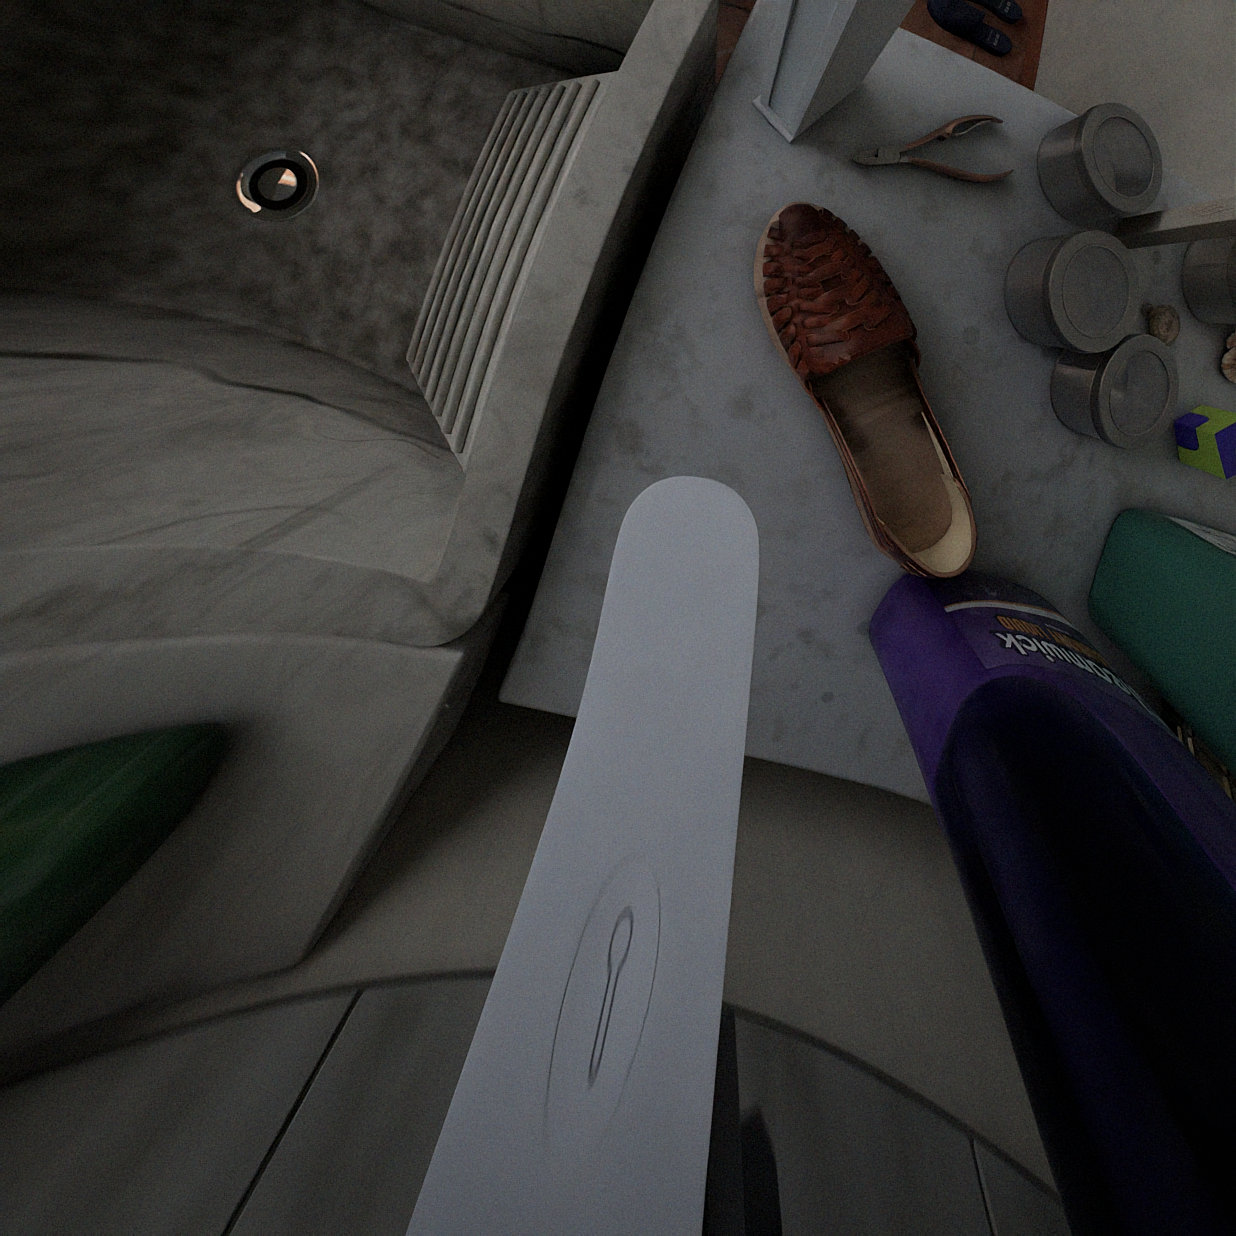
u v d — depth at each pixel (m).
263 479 0.266
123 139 0.444
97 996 0.215
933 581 0.279
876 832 0.307
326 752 0.224
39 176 0.435
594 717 0.083
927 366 0.320
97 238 0.433
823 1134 0.227
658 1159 0.067
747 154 0.318
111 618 0.221
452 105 0.493
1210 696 0.236
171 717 0.220
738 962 0.246
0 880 0.192
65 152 0.439
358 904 0.233
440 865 0.242
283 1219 0.195
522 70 0.508
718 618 0.097
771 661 0.284
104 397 0.308
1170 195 0.366
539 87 0.443
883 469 0.294
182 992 0.217
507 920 0.235
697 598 0.100
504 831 0.253
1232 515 0.345
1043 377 0.331
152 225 0.438
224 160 0.451
